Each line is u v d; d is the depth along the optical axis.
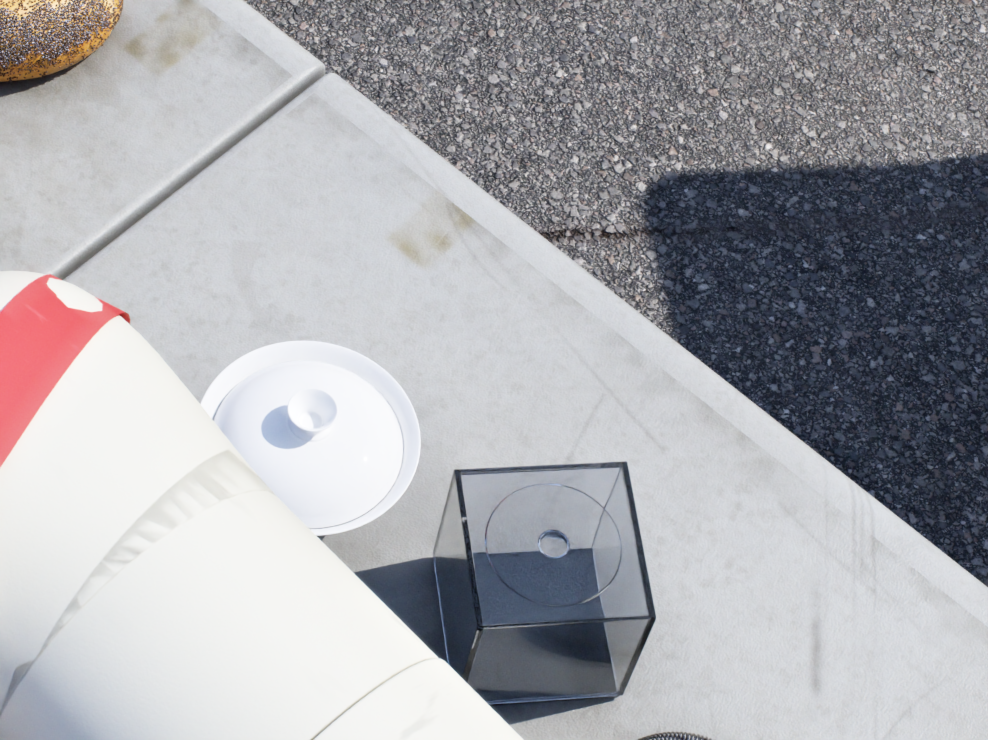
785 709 1.111
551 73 2.253
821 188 2.225
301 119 1.251
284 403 1.092
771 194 2.214
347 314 1.192
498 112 2.220
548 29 2.281
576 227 2.163
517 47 2.264
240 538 0.488
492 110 2.220
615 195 2.188
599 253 2.152
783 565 1.151
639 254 2.157
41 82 1.241
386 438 1.097
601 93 2.249
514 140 2.205
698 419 1.188
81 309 0.517
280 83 1.262
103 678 0.472
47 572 0.477
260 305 1.188
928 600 1.152
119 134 1.230
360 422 1.094
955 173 2.257
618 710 1.099
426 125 2.201
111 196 1.209
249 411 1.091
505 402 1.178
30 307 0.508
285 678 0.471
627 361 1.200
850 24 2.336
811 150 2.247
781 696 1.114
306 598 0.484
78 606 0.475
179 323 1.176
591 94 2.246
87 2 1.225
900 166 2.252
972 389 2.130
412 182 1.240
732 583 1.142
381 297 1.200
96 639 0.474
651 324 1.216
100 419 0.494
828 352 2.129
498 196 2.170
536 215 2.164
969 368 2.141
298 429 1.084
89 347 0.506
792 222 2.200
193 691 0.469
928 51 2.332
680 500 1.162
